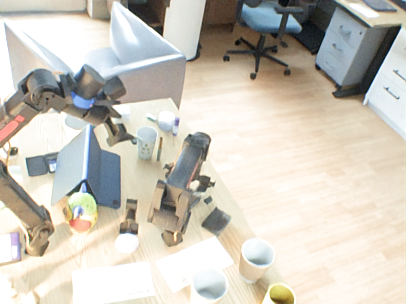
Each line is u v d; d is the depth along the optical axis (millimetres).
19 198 1042
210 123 3022
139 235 1333
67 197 1391
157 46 2286
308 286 2174
